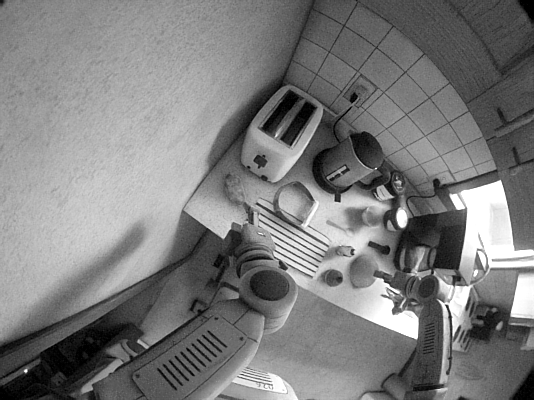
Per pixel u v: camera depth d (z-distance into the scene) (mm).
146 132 206
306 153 653
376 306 579
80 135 109
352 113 581
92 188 159
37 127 59
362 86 456
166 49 139
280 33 320
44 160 78
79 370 322
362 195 661
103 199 188
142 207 307
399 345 1426
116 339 798
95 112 113
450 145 371
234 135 578
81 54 62
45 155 78
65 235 135
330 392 1191
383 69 362
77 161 120
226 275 1356
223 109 379
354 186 662
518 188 81
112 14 58
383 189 600
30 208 74
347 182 546
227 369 106
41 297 93
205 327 141
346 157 473
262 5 193
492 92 64
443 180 488
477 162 310
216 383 92
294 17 301
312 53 458
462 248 322
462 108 255
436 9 52
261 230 312
